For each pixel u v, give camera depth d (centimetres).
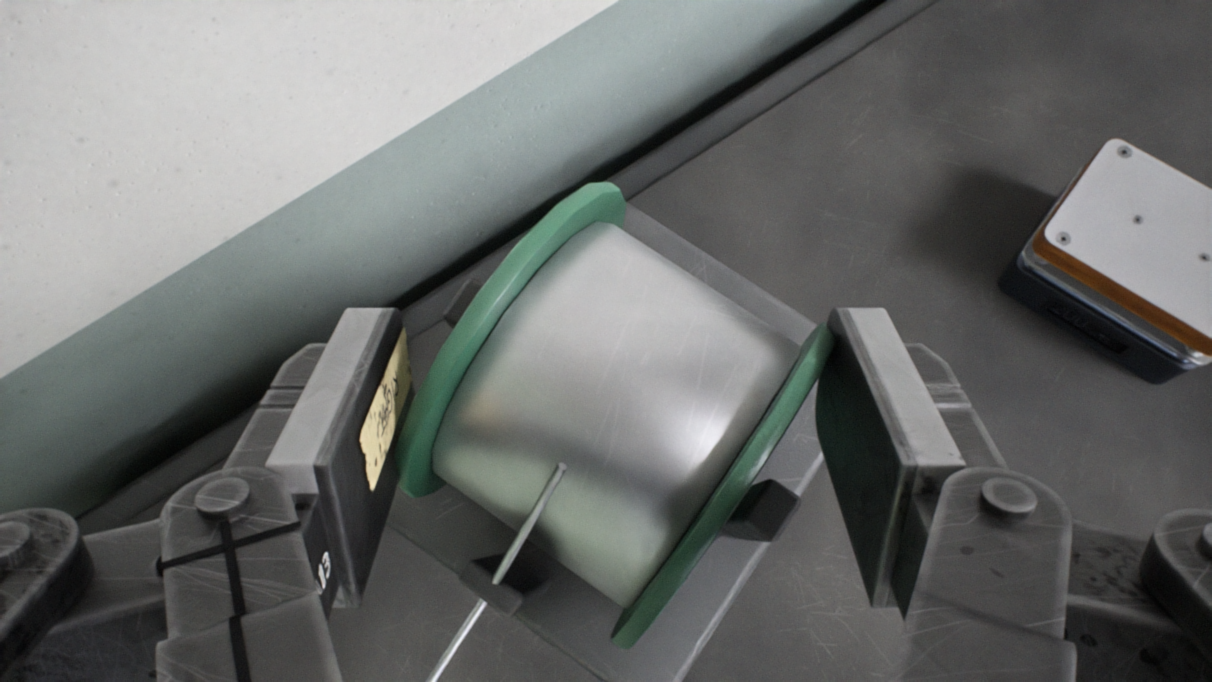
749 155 38.4
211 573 8.0
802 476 17.0
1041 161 37.3
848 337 11.7
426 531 17.0
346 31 26.5
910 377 10.8
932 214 37.0
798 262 36.8
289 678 6.5
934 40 39.4
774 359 12.2
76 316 29.9
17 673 8.3
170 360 35.1
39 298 28.2
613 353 11.7
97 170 25.4
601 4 32.5
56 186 25.0
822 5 42.2
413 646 33.5
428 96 31.1
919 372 11.6
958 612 7.0
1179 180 31.5
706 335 12.1
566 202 12.1
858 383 11.2
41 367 31.0
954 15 39.7
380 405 11.5
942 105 38.4
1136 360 33.6
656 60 37.7
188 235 29.8
